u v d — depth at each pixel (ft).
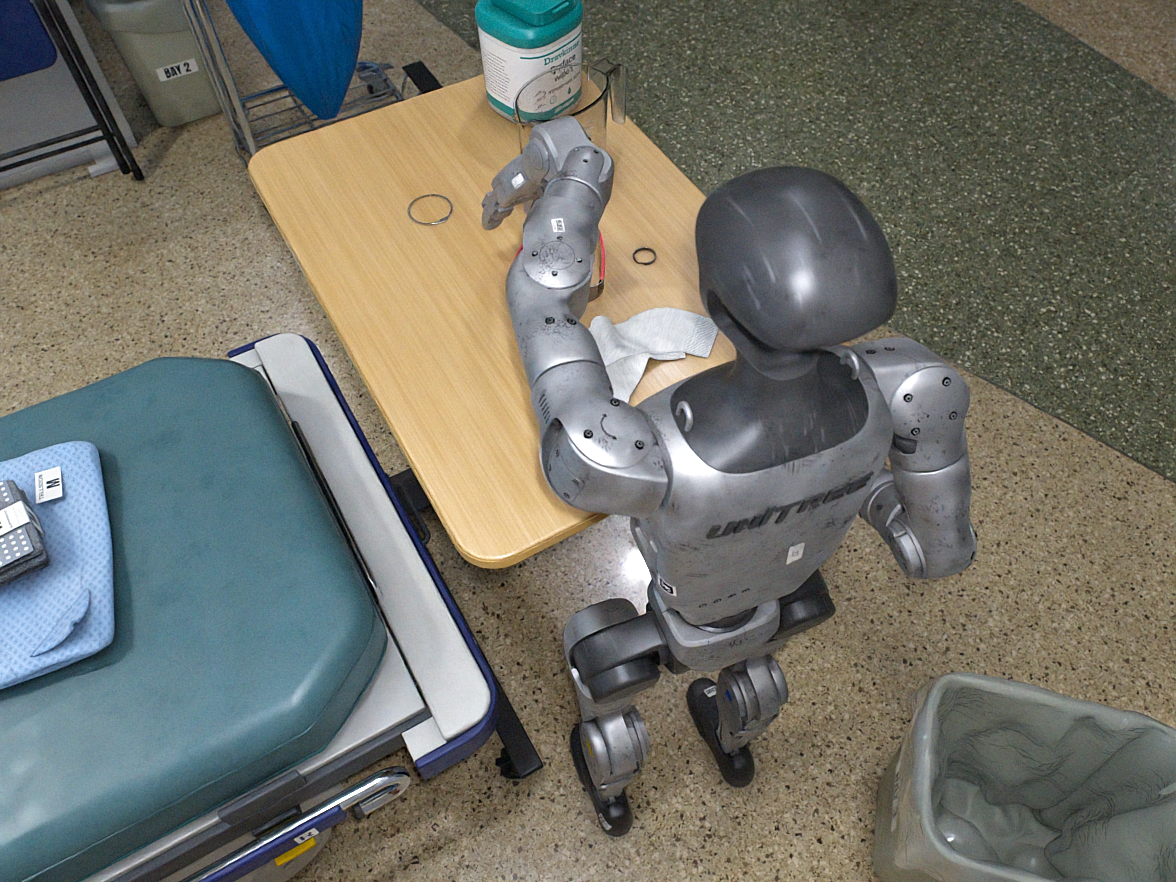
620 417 2.304
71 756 3.355
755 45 9.732
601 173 2.843
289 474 4.069
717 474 2.253
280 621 3.657
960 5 10.166
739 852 5.157
